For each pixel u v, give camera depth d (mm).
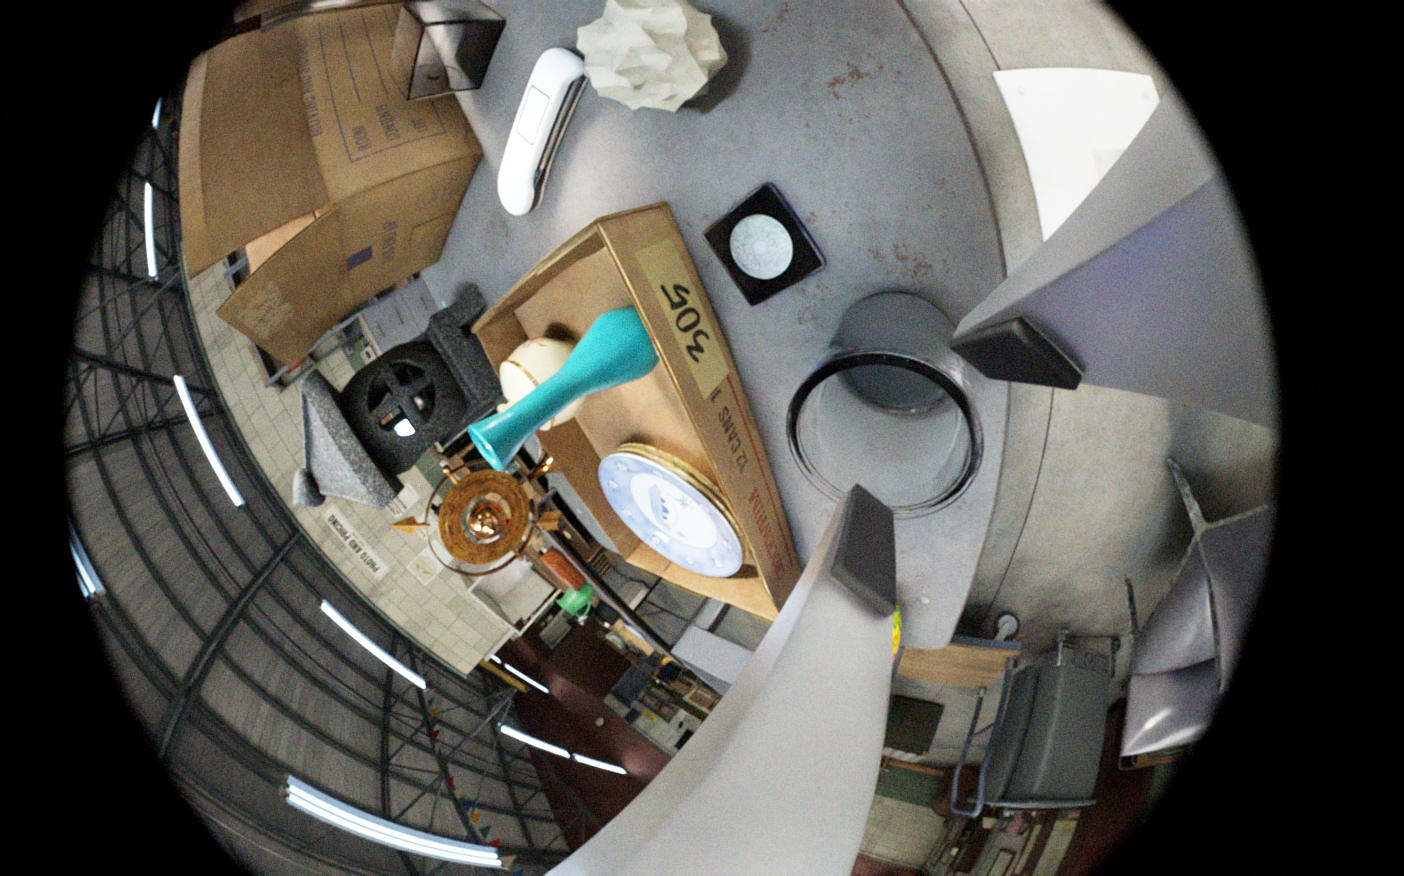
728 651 607
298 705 2390
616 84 99
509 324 368
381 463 326
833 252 153
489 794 4941
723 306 217
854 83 86
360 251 234
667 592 3605
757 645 3121
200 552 1845
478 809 4138
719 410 226
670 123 148
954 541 205
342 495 286
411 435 343
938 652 1056
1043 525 687
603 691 9683
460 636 2952
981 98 267
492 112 194
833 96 96
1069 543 622
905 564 252
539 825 5008
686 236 197
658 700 8960
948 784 2755
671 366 192
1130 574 406
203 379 3032
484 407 3278
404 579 2601
